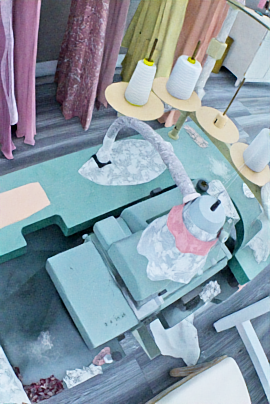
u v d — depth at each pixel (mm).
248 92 2553
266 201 575
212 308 1385
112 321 570
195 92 687
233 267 692
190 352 1247
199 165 806
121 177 742
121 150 789
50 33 1805
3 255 617
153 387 1172
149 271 440
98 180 730
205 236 356
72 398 1124
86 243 646
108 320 570
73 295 588
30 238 763
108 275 616
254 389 1169
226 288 754
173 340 1289
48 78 2103
